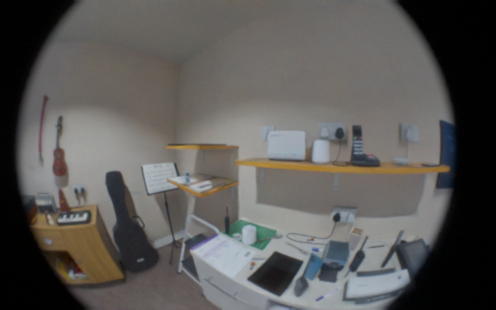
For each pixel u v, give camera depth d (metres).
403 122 0.292
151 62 1.139
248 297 0.326
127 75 0.945
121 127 0.986
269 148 0.682
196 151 1.253
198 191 0.710
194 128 1.266
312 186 0.650
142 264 0.757
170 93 1.420
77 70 0.439
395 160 0.295
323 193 0.609
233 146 0.894
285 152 0.632
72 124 0.533
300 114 0.682
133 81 1.019
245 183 0.923
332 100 0.563
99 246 0.425
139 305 0.296
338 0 0.297
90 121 0.701
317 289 0.240
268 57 0.770
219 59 1.051
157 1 0.417
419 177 0.200
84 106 0.621
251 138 0.884
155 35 0.817
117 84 0.877
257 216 0.866
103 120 0.818
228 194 1.023
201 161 1.211
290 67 0.688
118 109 0.938
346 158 0.535
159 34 0.821
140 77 1.075
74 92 0.488
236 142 0.960
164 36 0.872
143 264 0.765
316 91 0.613
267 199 0.821
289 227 0.722
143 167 1.043
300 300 0.213
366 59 0.380
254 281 0.352
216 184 0.816
